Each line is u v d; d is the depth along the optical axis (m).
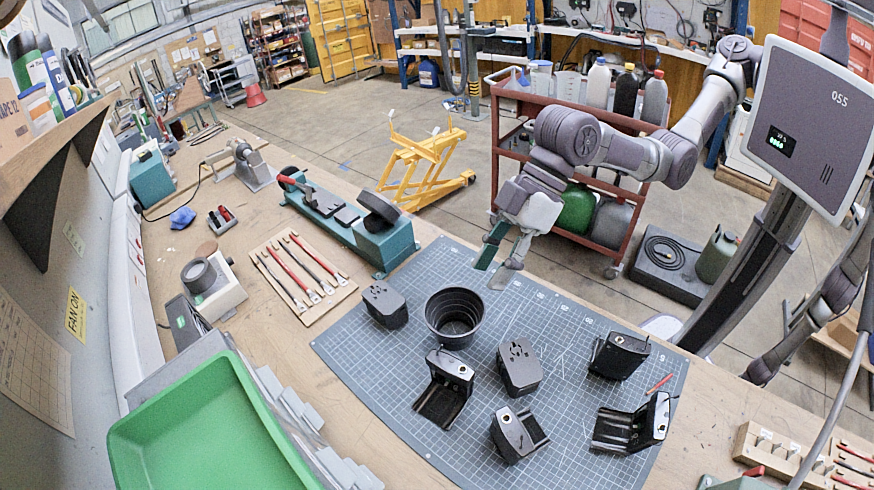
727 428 0.239
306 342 0.519
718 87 0.401
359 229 0.616
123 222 0.715
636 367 0.329
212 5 6.465
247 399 0.238
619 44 2.236
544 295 0.525
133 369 0.341
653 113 0.983
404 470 0.334
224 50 7.137
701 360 0.344
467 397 0.386
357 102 4.483
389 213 0.565
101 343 0.353
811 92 0.215
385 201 0.559
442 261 0.630
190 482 0.167
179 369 0.266
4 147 0.122
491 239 0.452
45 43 0.286
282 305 0.593
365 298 0.520
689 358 0.356
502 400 0.393
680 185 0.459
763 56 0.298
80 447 0.158
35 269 0.256
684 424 0.279
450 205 2.242
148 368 0.370
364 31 5.347
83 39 4.237
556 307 0.500
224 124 1.674
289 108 4.893
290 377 0.465
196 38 6.414
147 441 0.189
